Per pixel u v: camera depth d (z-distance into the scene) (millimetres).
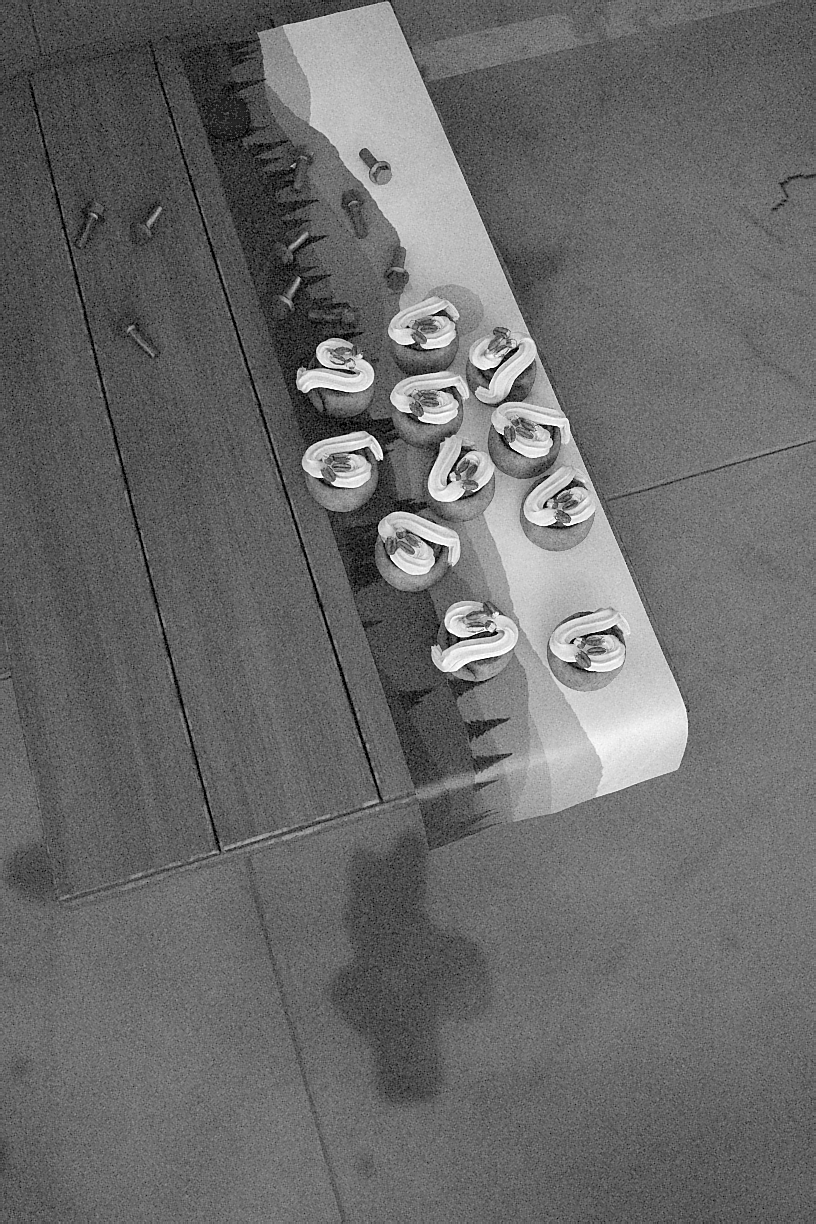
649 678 1007
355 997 1105
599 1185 1042
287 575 1049
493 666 979
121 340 1141
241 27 1293
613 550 1054
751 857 1149
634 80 1515
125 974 1114
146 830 967
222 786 980
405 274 1142
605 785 1052
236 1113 1068
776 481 1299
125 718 1002
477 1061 1083
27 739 996
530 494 1020
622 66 1524
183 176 1215
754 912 1129
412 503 1072
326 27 1290
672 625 1238
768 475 1302
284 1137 1060
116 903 1139
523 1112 1066
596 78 1517
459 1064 1082
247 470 1087
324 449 1038
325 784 980
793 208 1437
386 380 1120
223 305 1155
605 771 1025
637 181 1453
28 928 1130
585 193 1447
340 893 1140
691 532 1277
